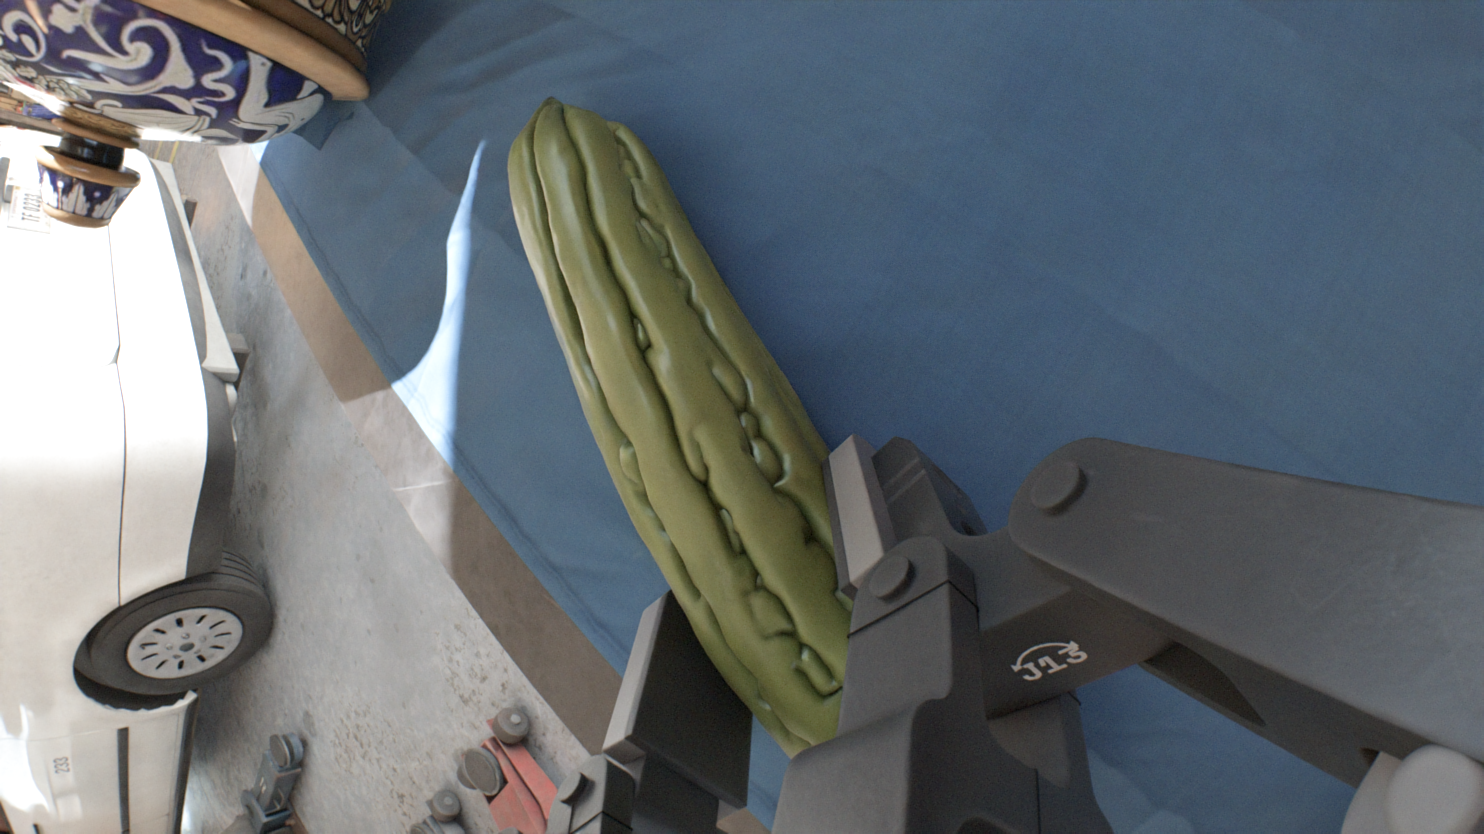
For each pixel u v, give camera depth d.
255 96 0.162
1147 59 0.100
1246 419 0.084
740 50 0.147
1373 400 0.072
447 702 1.400
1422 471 0.064
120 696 1.542
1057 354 0.104
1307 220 0.082
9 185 1.413
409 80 0.220
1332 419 0.076
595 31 0.172
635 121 0.160
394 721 1.509
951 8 0.121
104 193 0.166
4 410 1.002
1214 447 0.087
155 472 1.314
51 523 1.112
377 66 0.235
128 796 1.666
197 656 1.764
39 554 1.106
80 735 1.379
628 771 0.076
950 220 0.117
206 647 1.723
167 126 0.155
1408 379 0.068
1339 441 0.074
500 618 0.164
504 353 0.173
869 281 0.124
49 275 1.326
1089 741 0.087
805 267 0.132
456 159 0.196
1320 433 0.077
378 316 0.209
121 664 1.451
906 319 0.119
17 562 1.060
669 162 0.153
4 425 0.993
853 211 0.128
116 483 1.231
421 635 1.472
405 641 1.506
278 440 1.980
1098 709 0.088
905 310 0.120
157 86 0.136
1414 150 0.070
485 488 0.171
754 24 0.146
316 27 0.160
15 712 1.156
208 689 2.318
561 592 0.153
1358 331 0.075
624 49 0.165
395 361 0.200
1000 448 0.107
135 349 1.369
